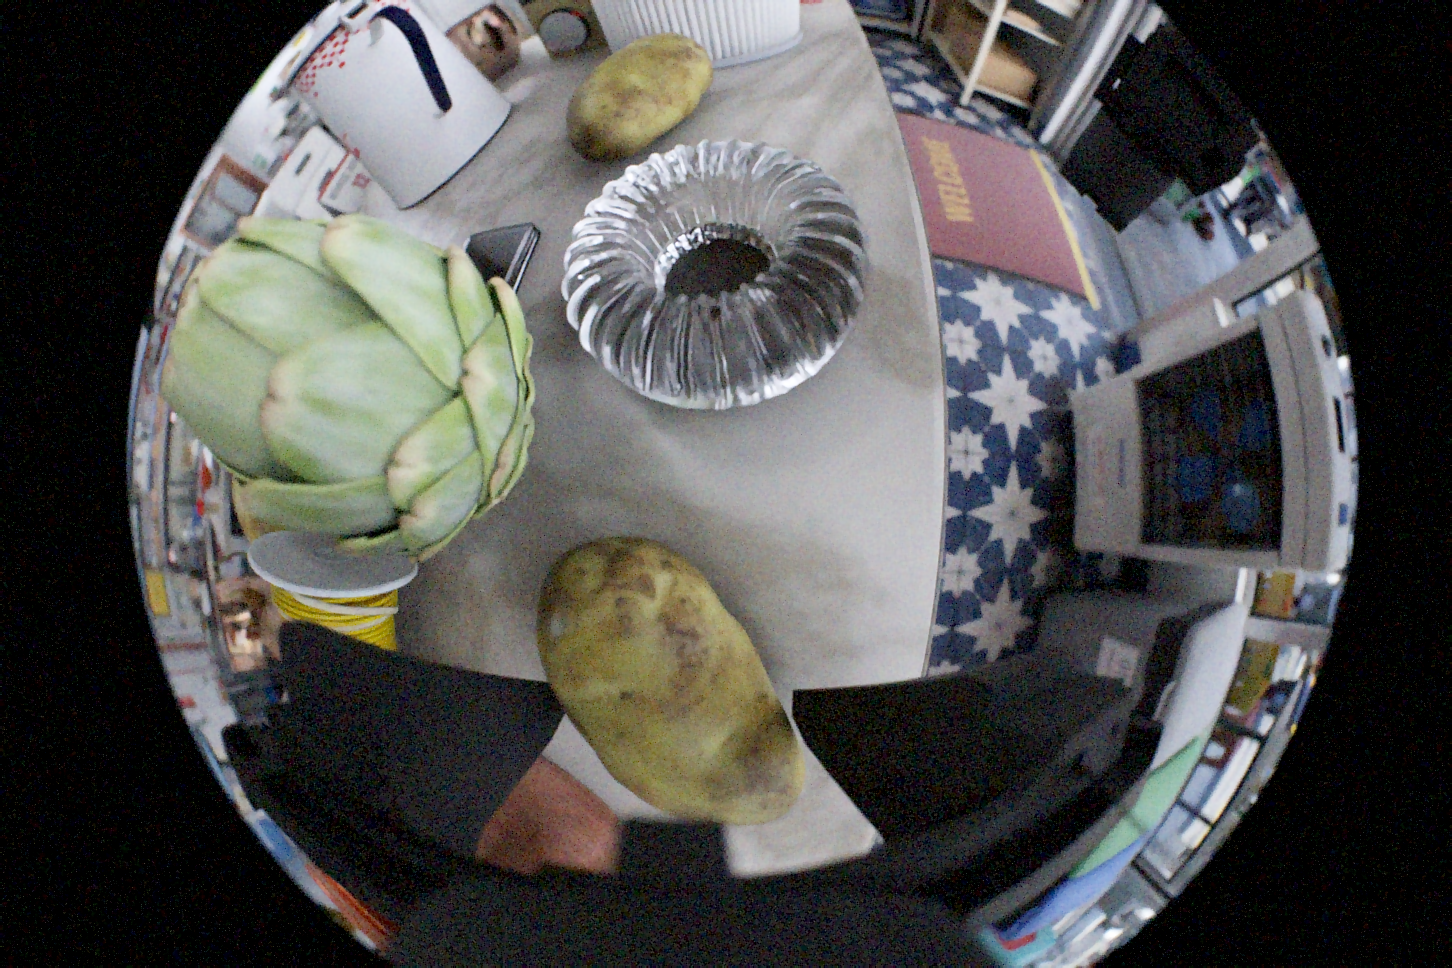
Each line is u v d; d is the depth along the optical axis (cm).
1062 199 87.0
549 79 17.0
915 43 103.5
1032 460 80.3
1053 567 76.5
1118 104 5.4
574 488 12.7
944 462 11.7
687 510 12.3
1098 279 82.8
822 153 13.5
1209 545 30.7
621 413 12.8
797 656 11.4
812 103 14.0
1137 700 32.6
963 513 80.9
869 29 107.0
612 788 11.3
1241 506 24.0
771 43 14.0
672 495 12.4
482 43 12.9
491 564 12.7
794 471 12.1
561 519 12.6
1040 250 85.3
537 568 12.5
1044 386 81.8
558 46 16.0
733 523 12.1
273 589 5.4
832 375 12.3
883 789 5.5
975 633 77.1
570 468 12.8
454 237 15.1
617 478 12.6
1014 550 78.4
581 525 12.5
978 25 65.0
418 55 5.3
